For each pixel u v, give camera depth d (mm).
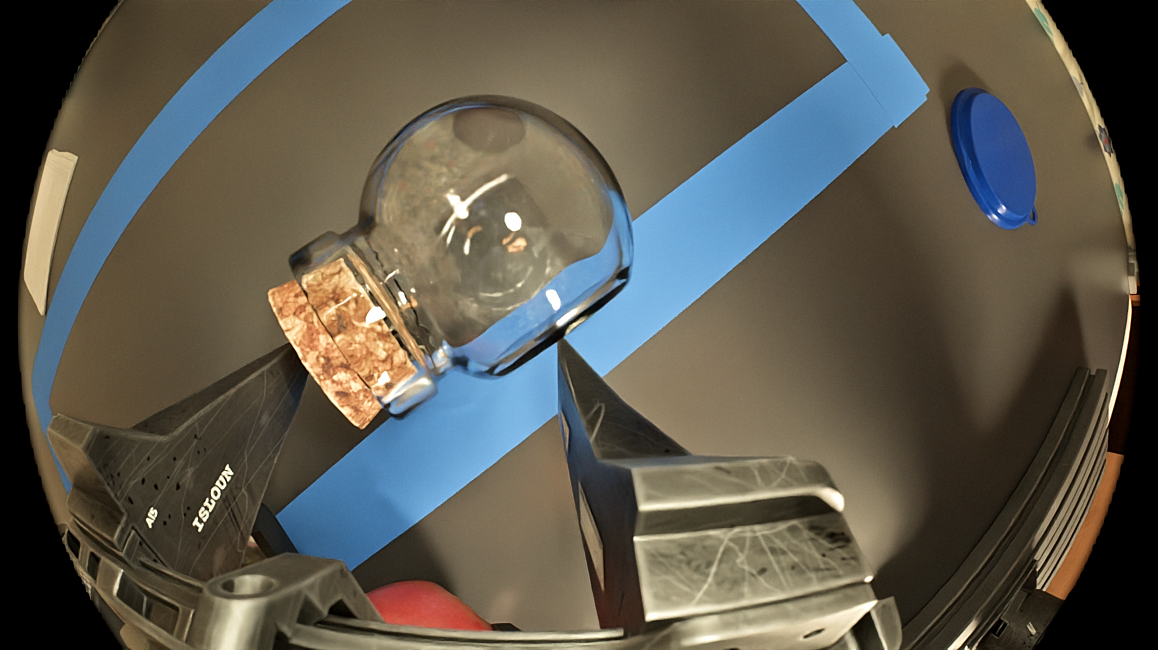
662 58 177
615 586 68
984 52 195
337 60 166
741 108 179
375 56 167
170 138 158
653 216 177
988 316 192
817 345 183
